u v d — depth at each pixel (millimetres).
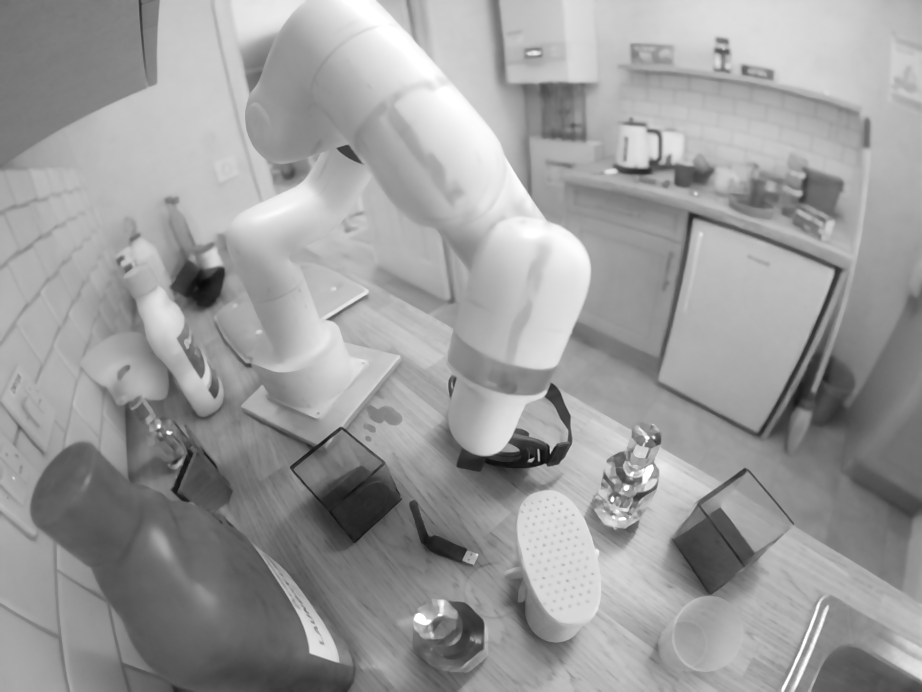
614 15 1314
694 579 285
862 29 518
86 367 464
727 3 901
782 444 1269
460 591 323
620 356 1867
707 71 1071
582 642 265
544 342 227
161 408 585
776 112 1041
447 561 349
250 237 388
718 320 1261
